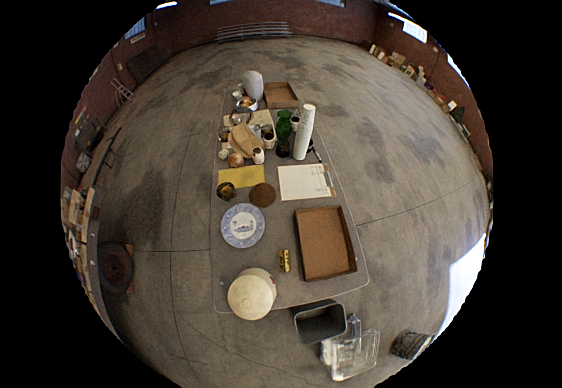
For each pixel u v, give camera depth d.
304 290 0.529
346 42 7.161
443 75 2.670
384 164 1.748
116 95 2.708
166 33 4.218
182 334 0.846
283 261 0.545
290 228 0.650
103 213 1.352
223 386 0.528
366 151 1.843
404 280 1.075
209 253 1.249
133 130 2.198
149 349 0.588
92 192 0.629
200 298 1.052
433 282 0.981
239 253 0.598
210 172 1.662
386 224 1.371
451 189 1.581
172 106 2.454
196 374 0.573
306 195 0.721
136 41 2.208
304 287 0.535
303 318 0.996
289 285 0.540
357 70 3.550
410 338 0.568
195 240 1.299
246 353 0.825
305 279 0.522
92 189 0.631
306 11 5.127
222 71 3.202
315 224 0.655
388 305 0.977
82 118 1.210
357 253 0.593
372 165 1.732
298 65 3.341
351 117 2.199
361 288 1.094
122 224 1.314
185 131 2.029
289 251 0.604
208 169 1.682
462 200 1.472
